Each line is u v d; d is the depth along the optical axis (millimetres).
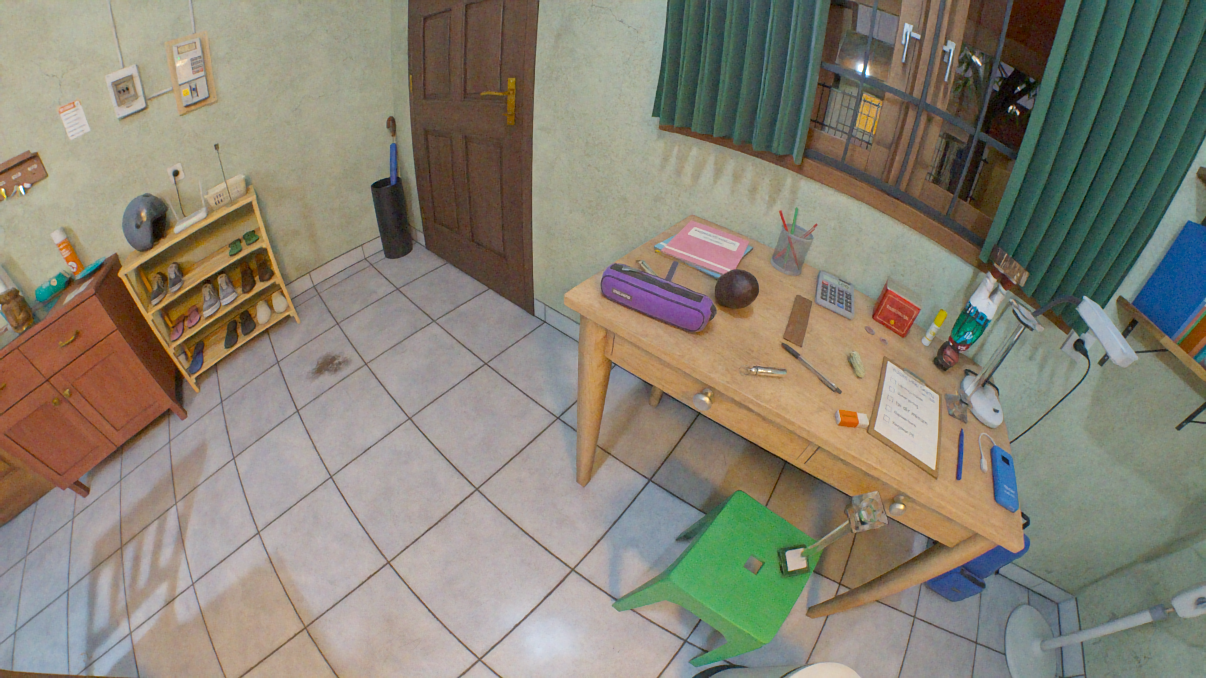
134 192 655
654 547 979
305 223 1611
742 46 642
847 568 861
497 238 1658
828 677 355
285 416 1136
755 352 585
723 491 1135
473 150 1468
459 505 1029
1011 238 414
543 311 1706
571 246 1393
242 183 1068
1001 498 308
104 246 585
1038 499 507
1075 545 380
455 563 876
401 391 1345
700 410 647
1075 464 396
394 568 818
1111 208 204
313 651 525
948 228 579
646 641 741
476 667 634
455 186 1692
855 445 441
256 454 966
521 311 1786
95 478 501
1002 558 510
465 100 1338
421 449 1163
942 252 601
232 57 796
